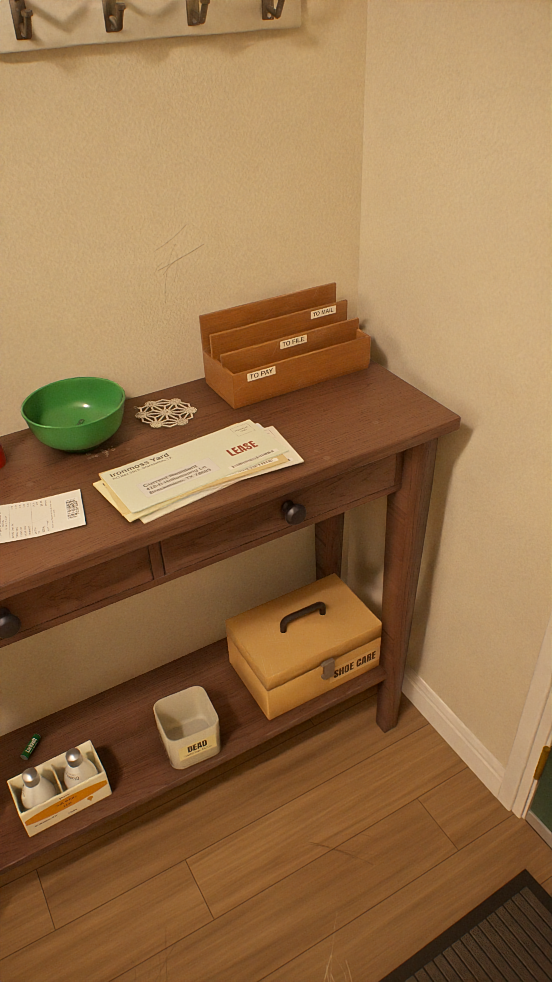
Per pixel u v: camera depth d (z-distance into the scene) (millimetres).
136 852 1378
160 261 1101
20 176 942
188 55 969
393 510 1221
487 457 1156
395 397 1153
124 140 984
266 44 1013
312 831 1401
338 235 1239
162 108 988
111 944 1246
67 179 973
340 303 1221
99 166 986
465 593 1334
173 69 969
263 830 1406
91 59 913
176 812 1442
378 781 1482
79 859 1369
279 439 1051
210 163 1062
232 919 1274
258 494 963
